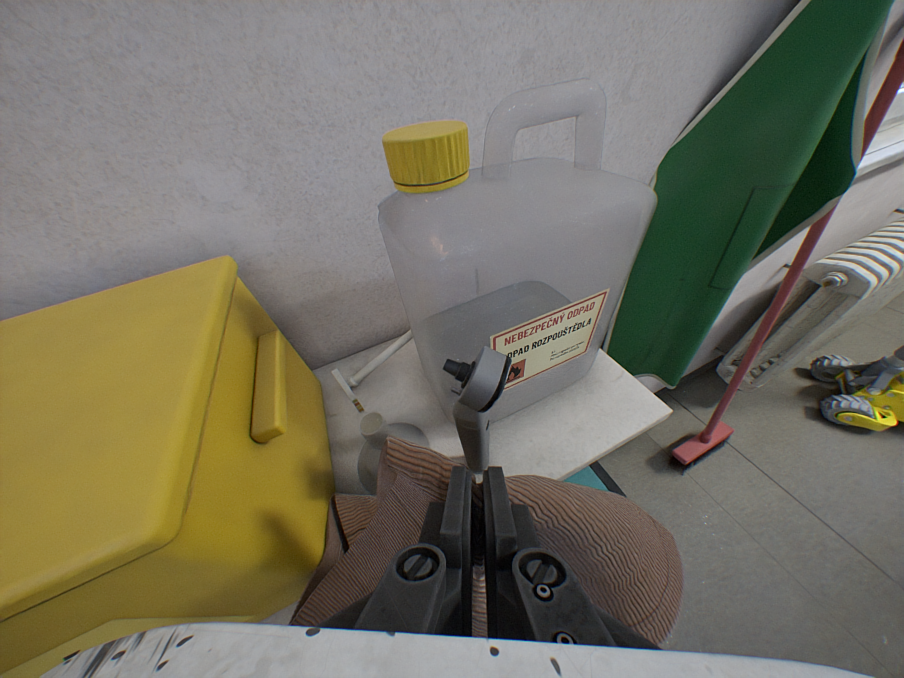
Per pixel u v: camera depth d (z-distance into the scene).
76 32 0.160
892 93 0.478
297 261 0.291
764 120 0.383
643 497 1.061
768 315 0.750
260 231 0.261
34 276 0.216
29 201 0.192
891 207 1.053
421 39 0.224
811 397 1.249
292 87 0.211
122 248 0.228
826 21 0.318
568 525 0.130
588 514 0.137
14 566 0.088
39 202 0.194
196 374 0.143
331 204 0.271
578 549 0.143
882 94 0.485
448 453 0.284
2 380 0.154
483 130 0.286
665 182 0.440
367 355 0.392
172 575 0.117
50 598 0.091
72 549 0.090
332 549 0.209
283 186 0.247
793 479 1.043
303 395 0.284
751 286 0.933
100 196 0.205
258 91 0.205
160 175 0.211
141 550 0.094
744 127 0.395
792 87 0.356
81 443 0.119
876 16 0.307
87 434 0.122
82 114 0.179
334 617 0.053
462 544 0.066
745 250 0.481
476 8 0.226
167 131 0.199
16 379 0.153
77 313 0.196
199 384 0.141
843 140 0.391
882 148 0.700
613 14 0.269
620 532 0.149
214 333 0.171
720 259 0.510
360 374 0.343
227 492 0.134
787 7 0.341
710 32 0.320
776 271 0.946
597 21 0.267
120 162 0.198
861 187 0.802
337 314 0.349
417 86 0.242
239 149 0.220
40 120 0.173
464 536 0.067
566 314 0.221
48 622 0.102
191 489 0.116
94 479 0.106
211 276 0.212
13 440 0.124
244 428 0.168
